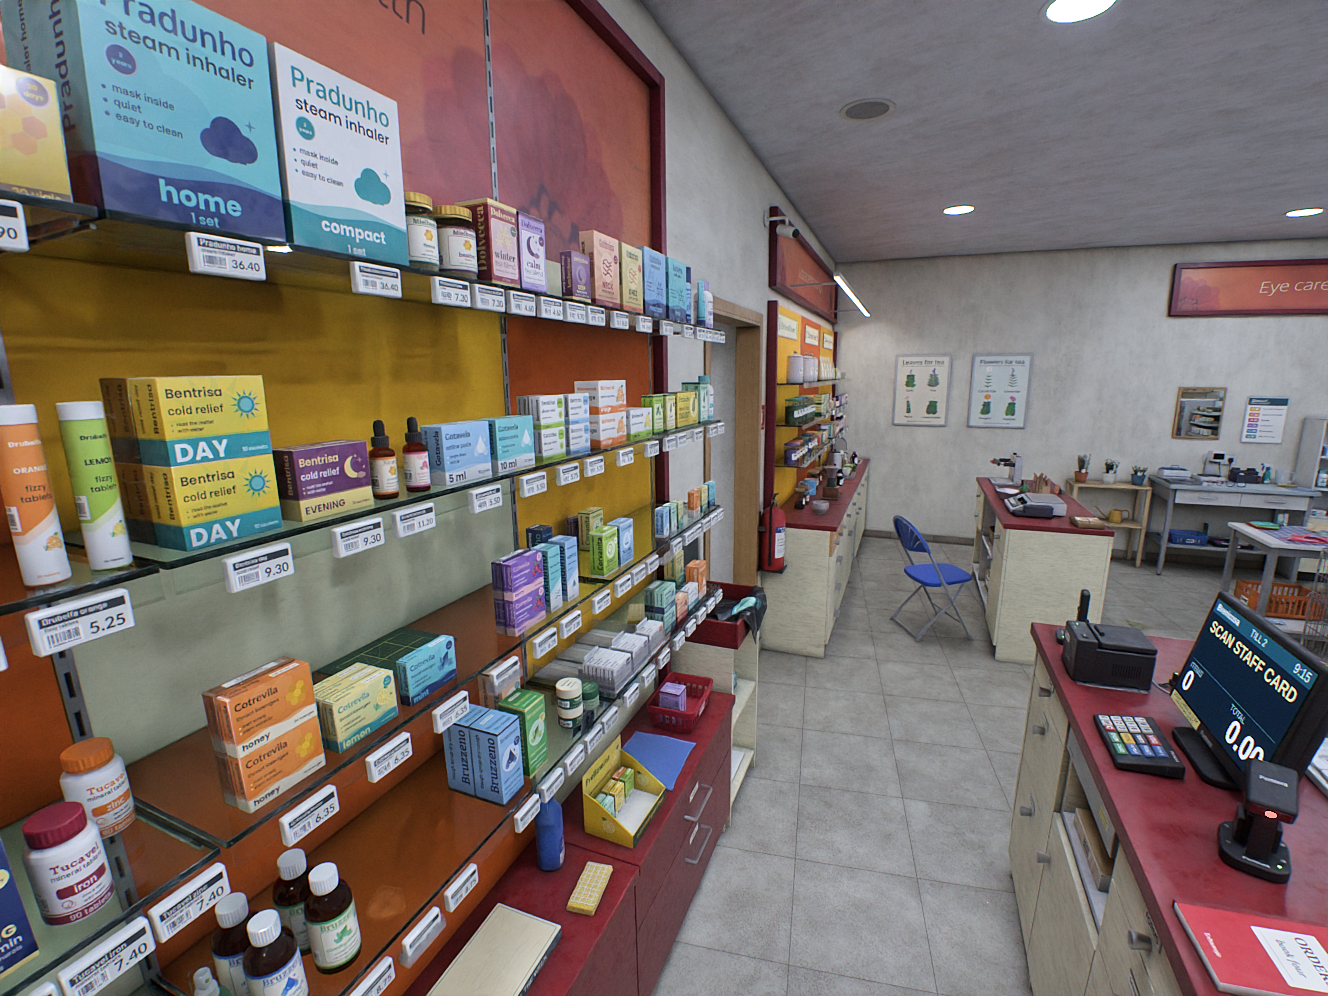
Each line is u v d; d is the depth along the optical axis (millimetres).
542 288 1064
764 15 1888
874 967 1840
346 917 747
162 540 564
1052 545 3585
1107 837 1225
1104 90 2362
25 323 593
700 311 1879
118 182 479
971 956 1863
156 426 532
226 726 607
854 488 4925
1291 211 4051
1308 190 3567
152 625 725
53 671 633
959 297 5972
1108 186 3626
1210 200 3862
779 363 3929
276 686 646
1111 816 1161
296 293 873
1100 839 1448
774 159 3222
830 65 2209
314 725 693
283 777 659
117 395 548
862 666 3796
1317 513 4991
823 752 2936
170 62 504
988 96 2446
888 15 1881
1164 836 1066
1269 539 3787
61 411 466
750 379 3515
